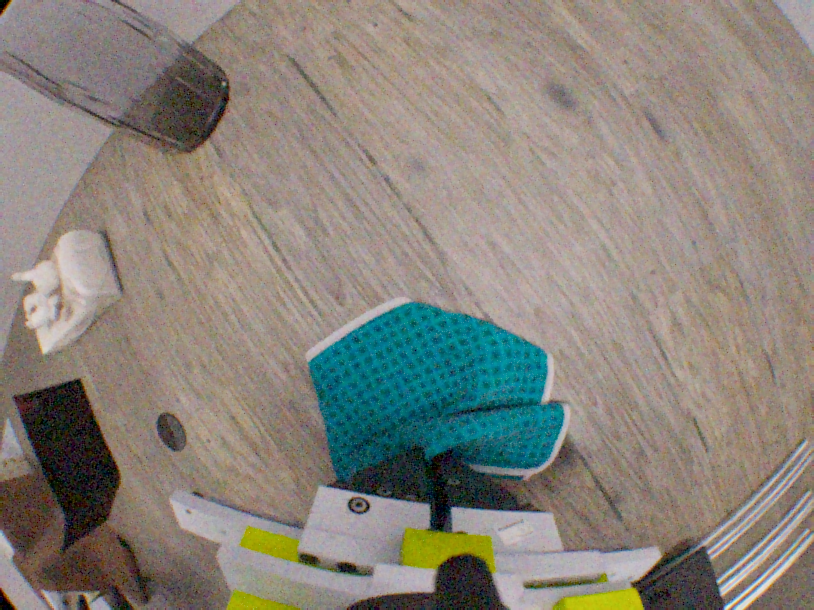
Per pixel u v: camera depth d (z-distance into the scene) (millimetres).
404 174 215
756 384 195
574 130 201
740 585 202
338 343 220
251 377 236
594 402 212
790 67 164
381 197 218
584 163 202
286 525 109
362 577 88
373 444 201
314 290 226
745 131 183
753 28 167
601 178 202
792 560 173
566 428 206
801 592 364
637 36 188
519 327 214
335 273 224
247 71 221
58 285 192
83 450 230
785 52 163
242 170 227
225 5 212
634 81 193
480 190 211
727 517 201
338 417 217
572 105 200
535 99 202
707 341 199
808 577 391
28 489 245
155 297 242
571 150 202
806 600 295
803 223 180
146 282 242
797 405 190
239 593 88
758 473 198
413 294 220
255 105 222
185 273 237
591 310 208
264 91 221
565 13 193
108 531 278
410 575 82
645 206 199
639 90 193
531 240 210
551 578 94
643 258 202
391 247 219
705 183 192
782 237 185
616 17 189
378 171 217
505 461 210
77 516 193
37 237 245
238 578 85
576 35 194
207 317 237
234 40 221
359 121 216
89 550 260
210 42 223
